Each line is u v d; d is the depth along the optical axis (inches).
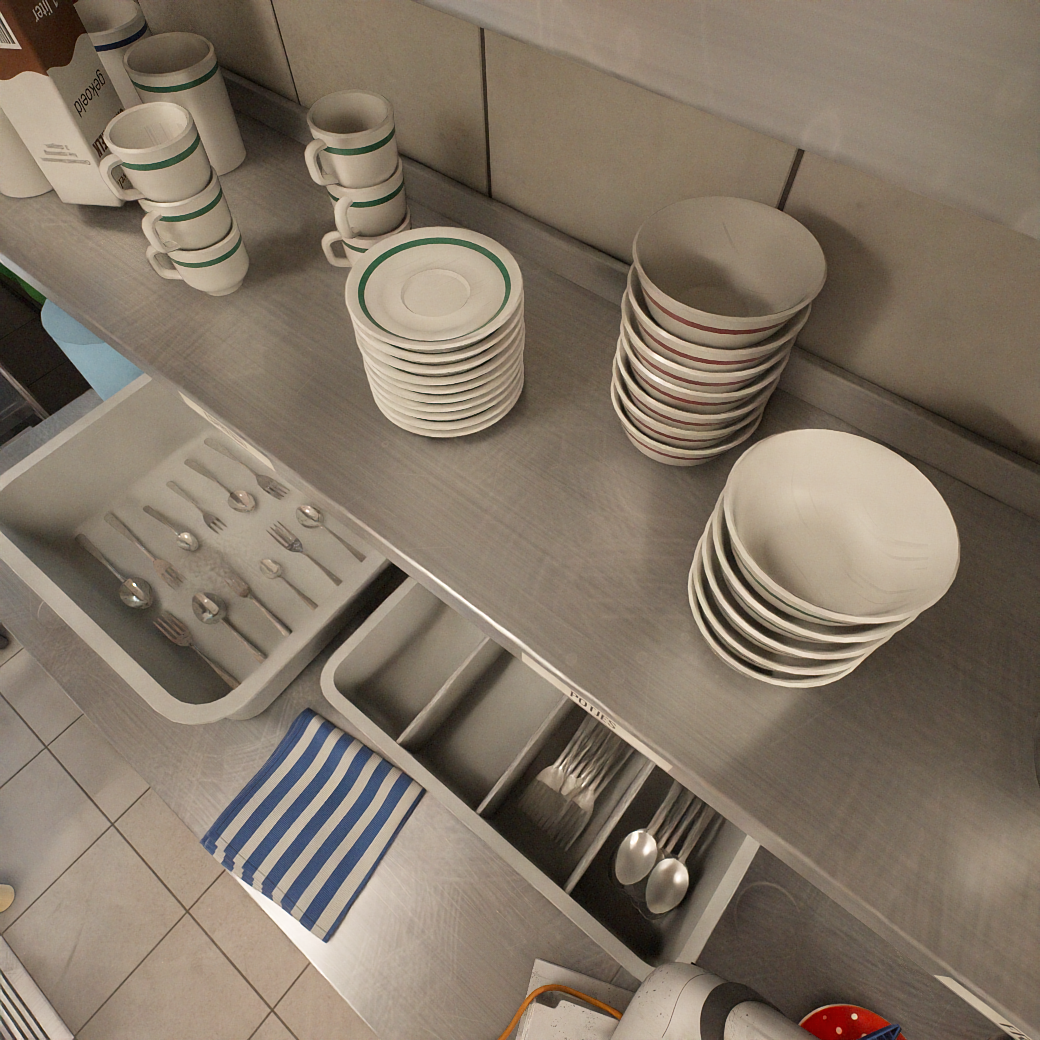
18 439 45.57
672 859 29.99
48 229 24.66
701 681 15.73
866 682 15.68
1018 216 3.76
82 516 41.28
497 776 33.98
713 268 16.01
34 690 72.69
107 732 35.41
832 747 14.93
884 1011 28.98
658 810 32.51
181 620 38.52
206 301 22.59
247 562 40.41
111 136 18.55
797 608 11.33
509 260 17.50
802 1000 29.20
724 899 27.78
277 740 35.11
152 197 19.20
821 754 14.86
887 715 15.28
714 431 16.32
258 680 31.14
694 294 15.85
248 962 59.78
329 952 30.28
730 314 15.49
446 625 38.20
